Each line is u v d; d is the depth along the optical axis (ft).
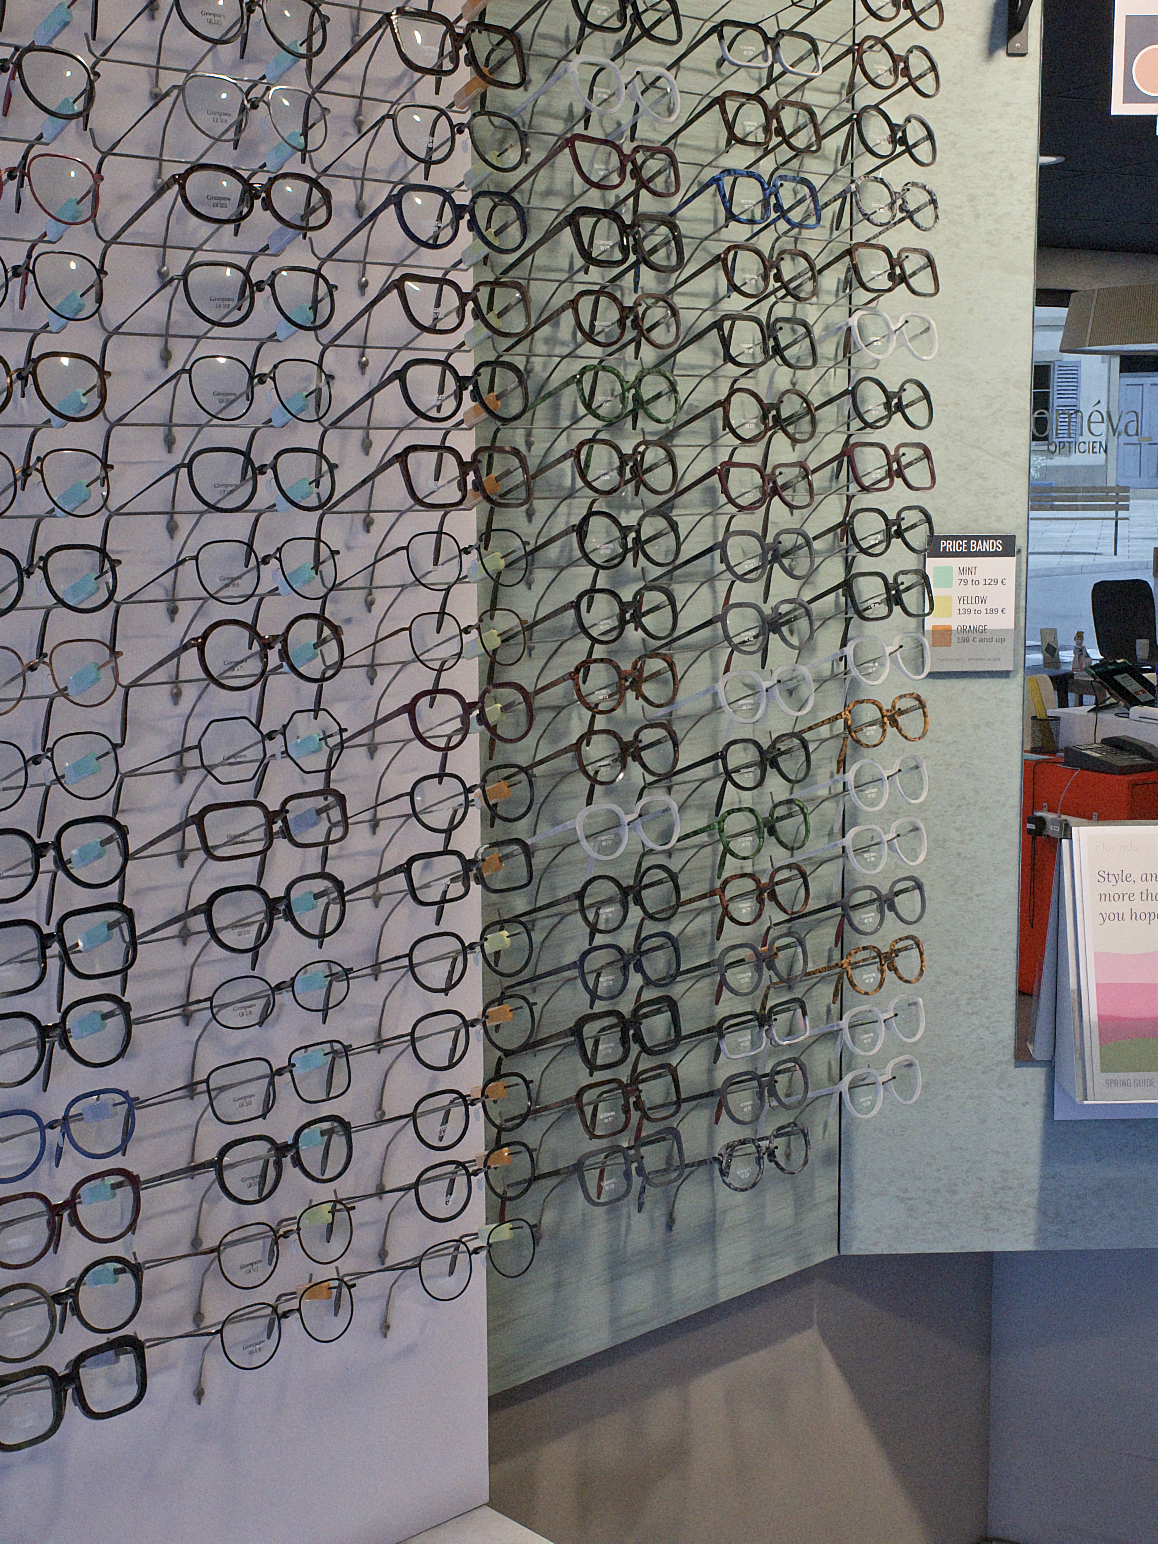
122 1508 5.454
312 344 5.493
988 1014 7.622
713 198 6.717
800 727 7.276
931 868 7.532
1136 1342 8.459
